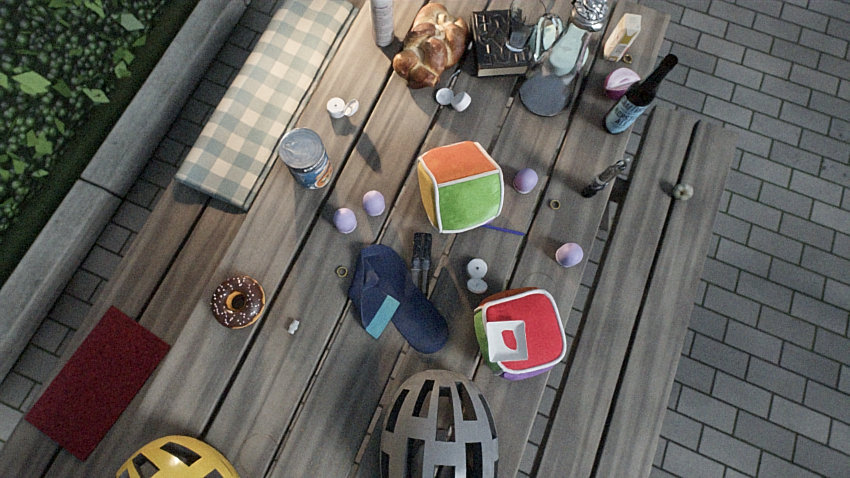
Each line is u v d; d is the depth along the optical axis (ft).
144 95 5.650
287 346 2.858
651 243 4.093
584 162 3.223
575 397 3.732
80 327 3.835
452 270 3.002
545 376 2.829
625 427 3.676
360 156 3.214
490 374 2.828
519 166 3.209
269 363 2.829
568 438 3.649
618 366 3.803
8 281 5.014
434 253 3.031
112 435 3.616
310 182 3.023
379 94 3.422
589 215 3.117
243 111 4.275
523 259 3.028
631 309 3.932
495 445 2.455
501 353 2.429
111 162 5.405
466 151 2.709
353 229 3.059
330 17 4.558
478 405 2.461
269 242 3.038
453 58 3.313
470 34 3.501
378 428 2.736
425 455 2.268
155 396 2.771
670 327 3.895
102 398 3.676
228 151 4.184
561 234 3.078
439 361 2.845
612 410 3.724
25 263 5.070
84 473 3.542
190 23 5.941
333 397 2.780
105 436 3.613
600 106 3.345
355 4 4.749
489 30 3.355
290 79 4.389
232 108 4.246
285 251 3.022
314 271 2.989
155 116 5.601
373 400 2.778
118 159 5.417
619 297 3.958
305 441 2.713
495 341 2.445
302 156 2.818
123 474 2.385
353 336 2.879
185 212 4.117
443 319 2.905
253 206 3.104
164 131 5.847
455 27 3.247
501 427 2.747
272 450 2.698
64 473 3.541
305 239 3.128
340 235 3.057
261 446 2.703
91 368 3.736
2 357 4.928
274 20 4.541
